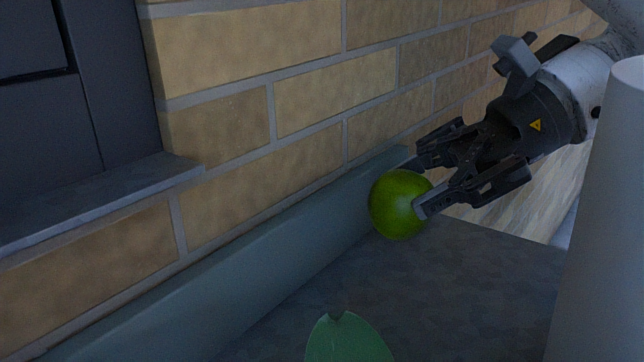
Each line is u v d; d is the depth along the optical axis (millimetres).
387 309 473
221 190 413
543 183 1623
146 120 354
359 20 517
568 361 329
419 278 518
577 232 318
